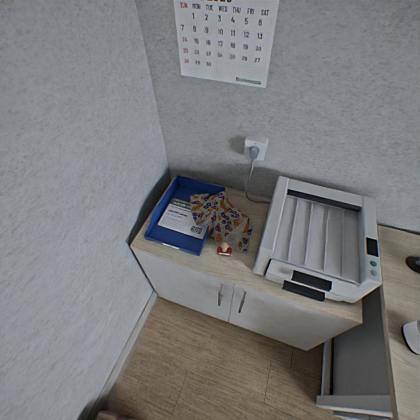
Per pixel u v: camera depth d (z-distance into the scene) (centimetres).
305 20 62.3
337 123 79.1
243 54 73.0
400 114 71.0
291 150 92.8
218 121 94.2
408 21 56.5
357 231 84.8
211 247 98.7
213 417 117.7
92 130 69.5
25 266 60.2
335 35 62.5
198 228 103.5
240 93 82.8
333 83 70.8
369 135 78.5
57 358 80.6
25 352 67.5
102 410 119.6
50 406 84.1
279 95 78.8
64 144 61.8
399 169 83.6
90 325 93.8
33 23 48.3
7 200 52.0
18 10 45.5
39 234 61.7
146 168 103.9
